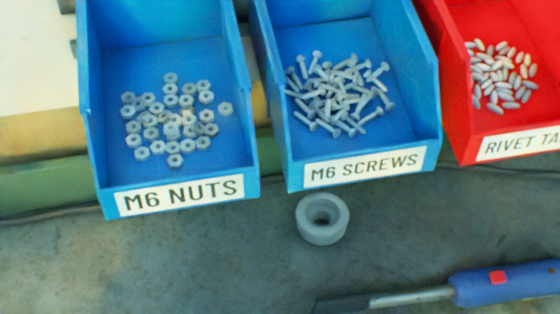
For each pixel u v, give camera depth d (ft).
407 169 1.601
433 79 1.516
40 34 1.813
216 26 1.858
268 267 2.155
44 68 1.901
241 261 2.168
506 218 2.261
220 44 1.866
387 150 1.531
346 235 2.224
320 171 1.544
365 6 1.900
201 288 2.112
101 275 2.139
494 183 2.346
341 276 2.135
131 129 1.680
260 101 2.249
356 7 1.897
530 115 1.726
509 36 1.889
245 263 2.164
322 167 1.533
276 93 1.533
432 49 1.530
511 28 1.908
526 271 2.013
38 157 2.255
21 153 2.226
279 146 1.618
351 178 1.587
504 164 2.395
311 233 2.144
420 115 1.636
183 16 1.811
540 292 2.012
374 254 2.182
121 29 1.806
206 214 2.274
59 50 1.864
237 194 1.553
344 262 2.165
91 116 1.496
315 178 1.561
